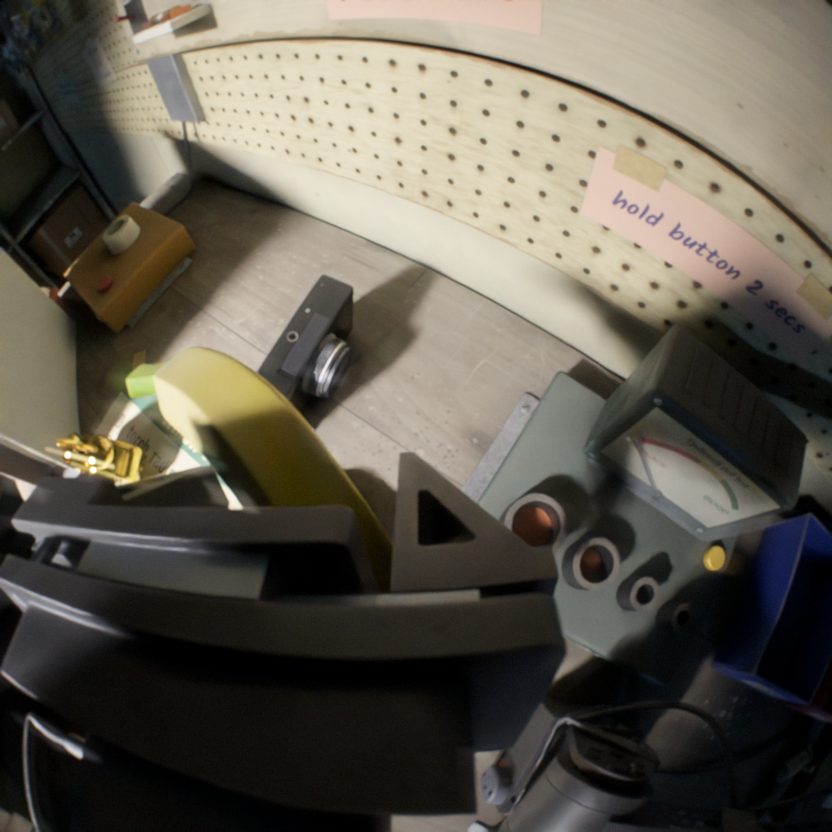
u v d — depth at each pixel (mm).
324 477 102
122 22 188
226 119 350
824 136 67
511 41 142
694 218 185
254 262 450
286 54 231
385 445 367
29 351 309
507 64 174
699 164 153
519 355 393
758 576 284
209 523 57
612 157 190
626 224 227
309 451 103
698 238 194
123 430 380
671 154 161
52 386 345
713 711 254
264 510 59
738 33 60
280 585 57
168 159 538
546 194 254
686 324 258
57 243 919
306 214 485
